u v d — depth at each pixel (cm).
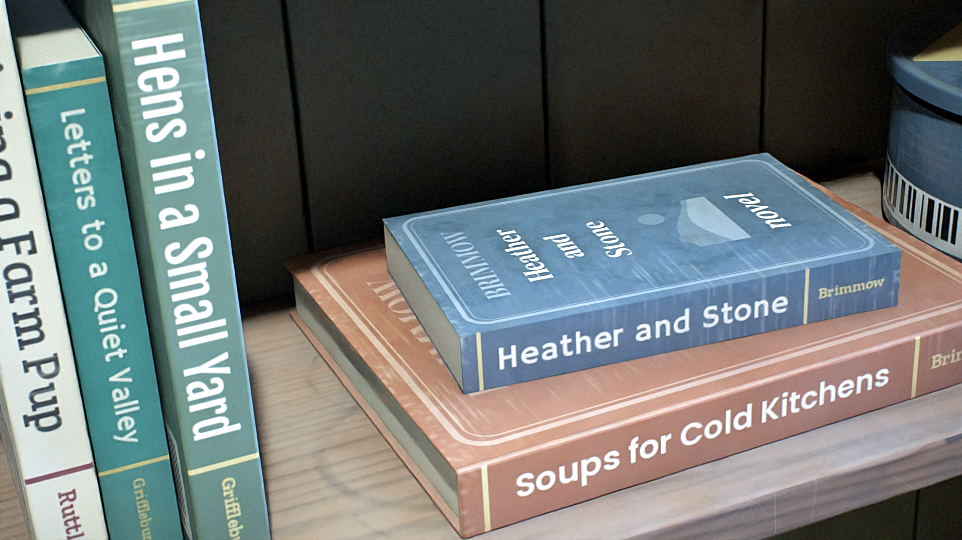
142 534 51.0
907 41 71.3
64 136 44.7
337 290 63.5
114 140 45.4
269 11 64.2
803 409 56.4
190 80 43.2
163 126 43.4
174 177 44.2
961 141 65.2
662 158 75.2
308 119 66.8
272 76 65.4
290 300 69.1
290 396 61.4
